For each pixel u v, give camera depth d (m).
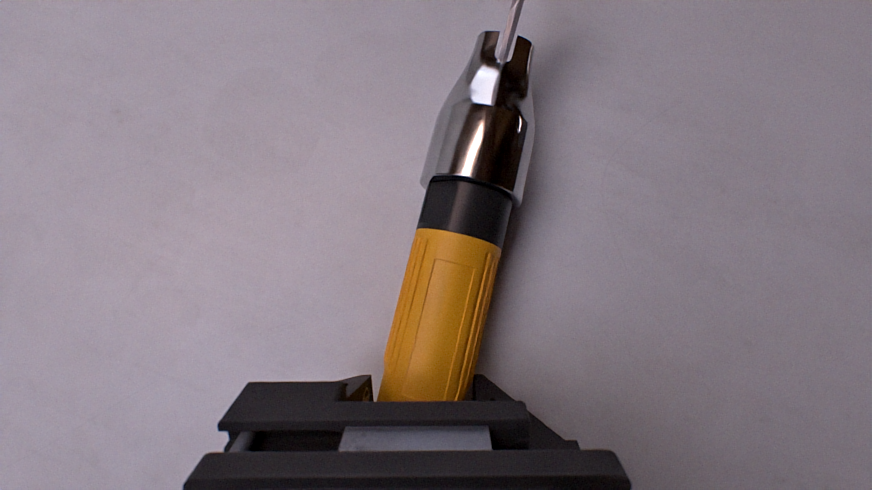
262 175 0.197
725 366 0.187
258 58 0.210
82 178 0.194
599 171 0.204
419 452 0.090
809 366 0.188
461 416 0.101
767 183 0.206
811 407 0.185
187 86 0.205
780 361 0.188
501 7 0.221
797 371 0.188
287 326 0.183
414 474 0.085
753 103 0.215
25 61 0.205
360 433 0.099
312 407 0.105
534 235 0.196
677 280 0.194
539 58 0.216
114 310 0.182
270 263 0.189
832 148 0.211
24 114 0.199
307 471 0.086
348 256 0.191
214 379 0.178
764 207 0.203
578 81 0.214
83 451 0.170
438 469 0.086
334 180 0.198
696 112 0.213
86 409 0.173
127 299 0.183
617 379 0.184
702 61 0.219
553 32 0.219
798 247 0.200
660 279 0.194
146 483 0.168
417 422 0.101
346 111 0.205
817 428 0.183
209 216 0.192
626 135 0.209
